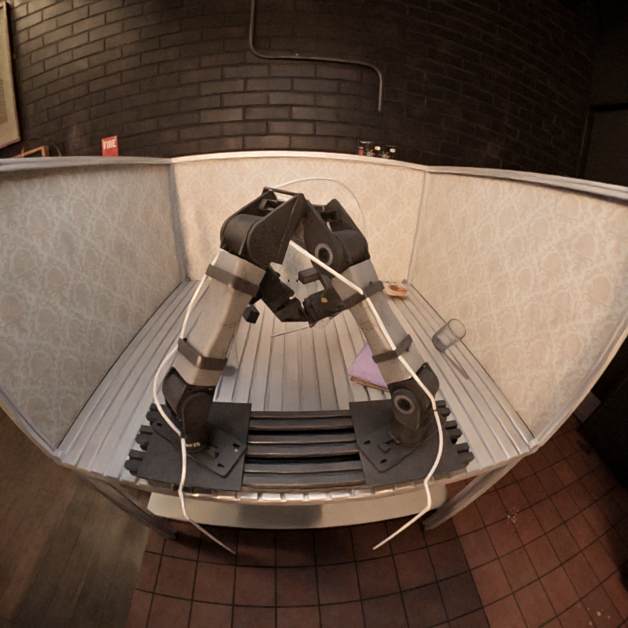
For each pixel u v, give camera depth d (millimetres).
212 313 343
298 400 564
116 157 517
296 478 362
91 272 510
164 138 929
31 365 315
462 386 613
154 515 589
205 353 330
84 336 485
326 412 490
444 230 885
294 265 1142
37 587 342
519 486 853
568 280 379
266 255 346
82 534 570
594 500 660
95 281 529
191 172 899
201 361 325
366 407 496
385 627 448
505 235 569
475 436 461
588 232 319
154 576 530
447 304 886
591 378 302
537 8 574
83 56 621
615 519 543
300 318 675
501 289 600
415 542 721
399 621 461
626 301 250
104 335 568
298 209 357
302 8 674
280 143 1010
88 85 707
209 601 500
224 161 894
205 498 358
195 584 543
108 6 522
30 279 318
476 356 705
